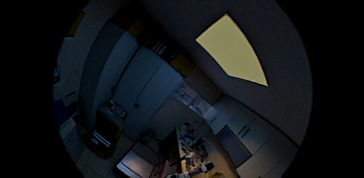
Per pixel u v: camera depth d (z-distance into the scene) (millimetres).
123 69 1235
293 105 217
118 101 1391
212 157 1437
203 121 2339
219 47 621
